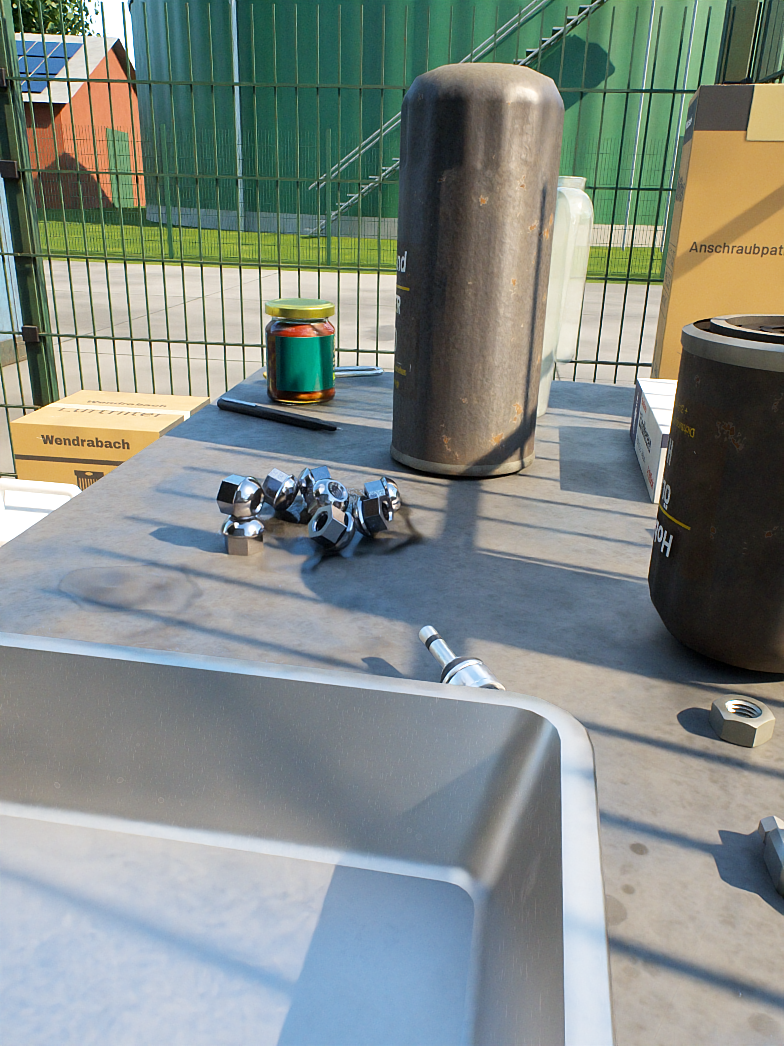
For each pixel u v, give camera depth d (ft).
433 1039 0.642
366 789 0.808
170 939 0.720
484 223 1.724
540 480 1.940
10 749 0.864
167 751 0.837
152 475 1.893
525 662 1.176
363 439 2.222
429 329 1.830
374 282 35.147
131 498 1.750
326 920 0.743
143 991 0.673
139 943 0.715
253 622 1.262
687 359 1.094
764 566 1.059
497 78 1.649
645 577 1.455
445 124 1.684
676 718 1.060
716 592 1.098
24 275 7.225
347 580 1.409
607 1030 0.481
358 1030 0.647
